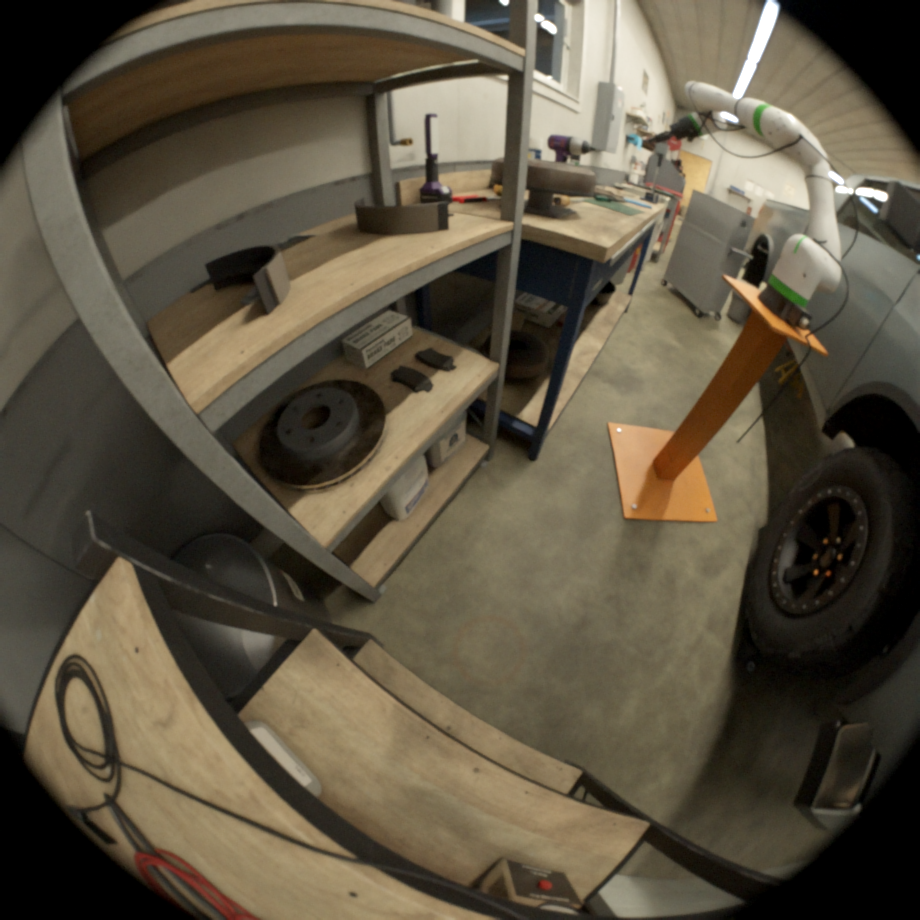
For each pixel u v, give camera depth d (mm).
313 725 370
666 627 874
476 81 606
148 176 224
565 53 775
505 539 1103
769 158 2794
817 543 642
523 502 1192
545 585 999
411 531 995
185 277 415
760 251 2257
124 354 155
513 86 325
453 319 1346
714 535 1072
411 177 730
